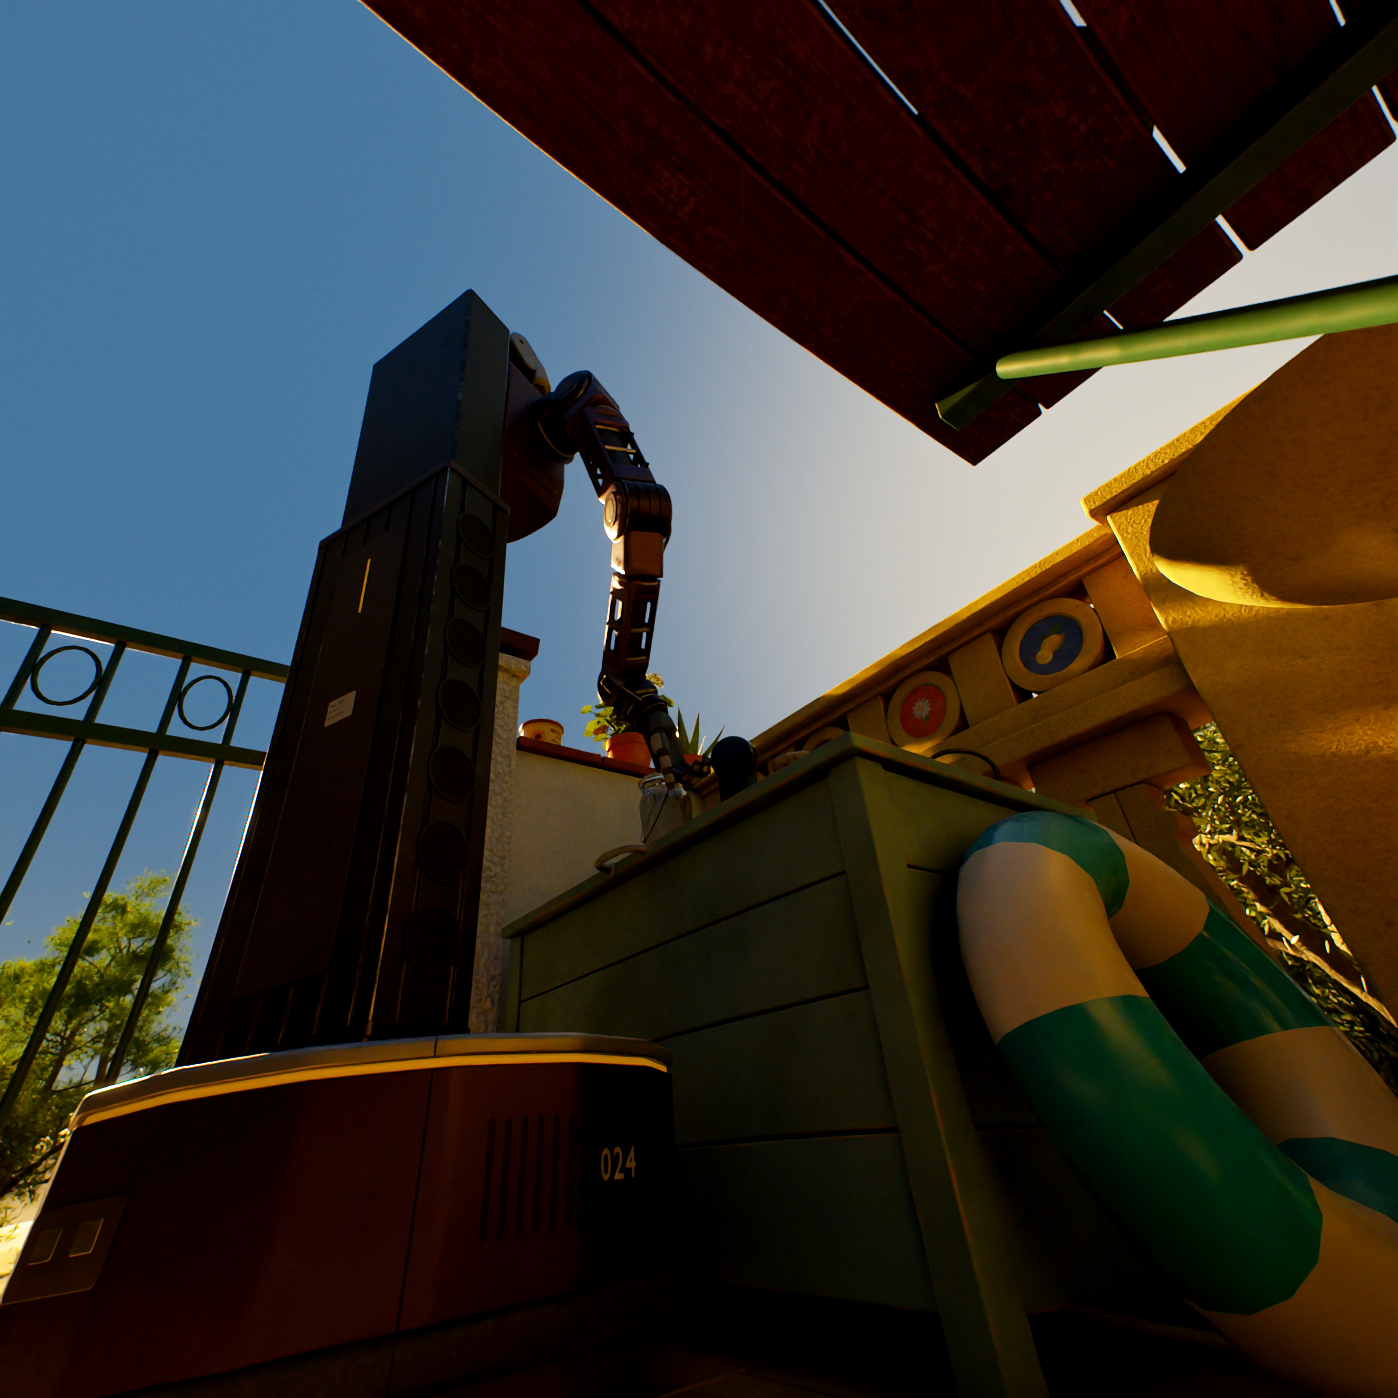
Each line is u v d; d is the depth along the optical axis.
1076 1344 0.801
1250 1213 0.527
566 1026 1.165
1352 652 0.901
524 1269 0.535
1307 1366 0.527
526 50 0.455
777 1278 0.738
